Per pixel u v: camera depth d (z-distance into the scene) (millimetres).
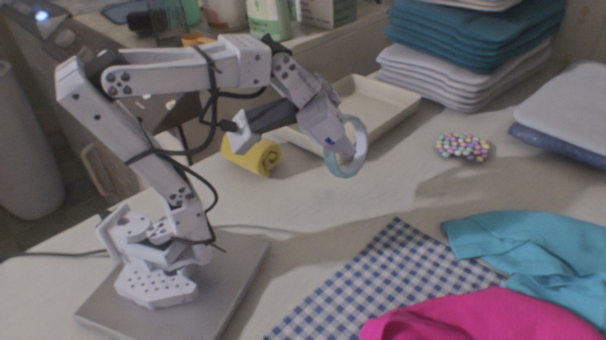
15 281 464
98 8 1222
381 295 418
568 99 642
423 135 664
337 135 395
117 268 451
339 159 595
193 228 377
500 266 431
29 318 422
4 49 2182
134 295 401
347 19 918
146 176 324
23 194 1736
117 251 421
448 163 597
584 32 825
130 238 390
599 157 541
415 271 440
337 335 385
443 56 702
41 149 1737
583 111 613
